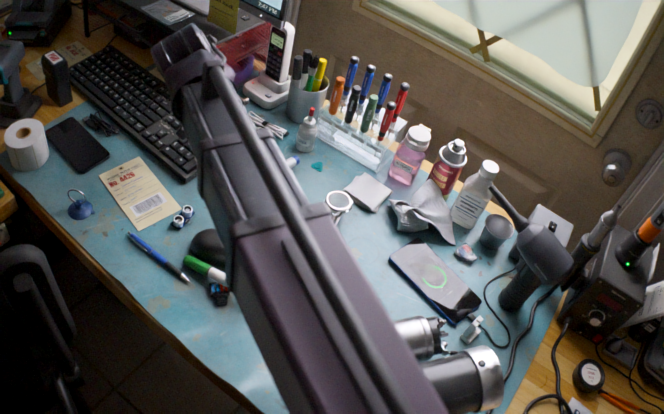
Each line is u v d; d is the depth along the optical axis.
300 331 0.403
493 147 1.202
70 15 1.210
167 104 1.009
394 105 0.928
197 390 1.461
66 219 0.818
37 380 0.724
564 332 0.823
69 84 0.974
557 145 1.094
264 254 0.445
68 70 0.951
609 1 0.850
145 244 0.809
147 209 0.865
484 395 0.639
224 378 0.698
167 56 0.648
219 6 0.950
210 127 0.556
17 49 0.847
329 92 1.423
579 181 1.106
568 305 0.844
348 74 0.985
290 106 1.058
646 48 0.841
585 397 0.774
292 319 0.409
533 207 1.230
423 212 0.923
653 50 0.833
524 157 1.164
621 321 0.780
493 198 1.285
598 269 0.787
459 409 0.641
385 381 0.357
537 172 1.164
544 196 1.196
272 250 0.449
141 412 1.377
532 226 0.769
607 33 0.888
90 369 1.423
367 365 0.366
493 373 0.647
